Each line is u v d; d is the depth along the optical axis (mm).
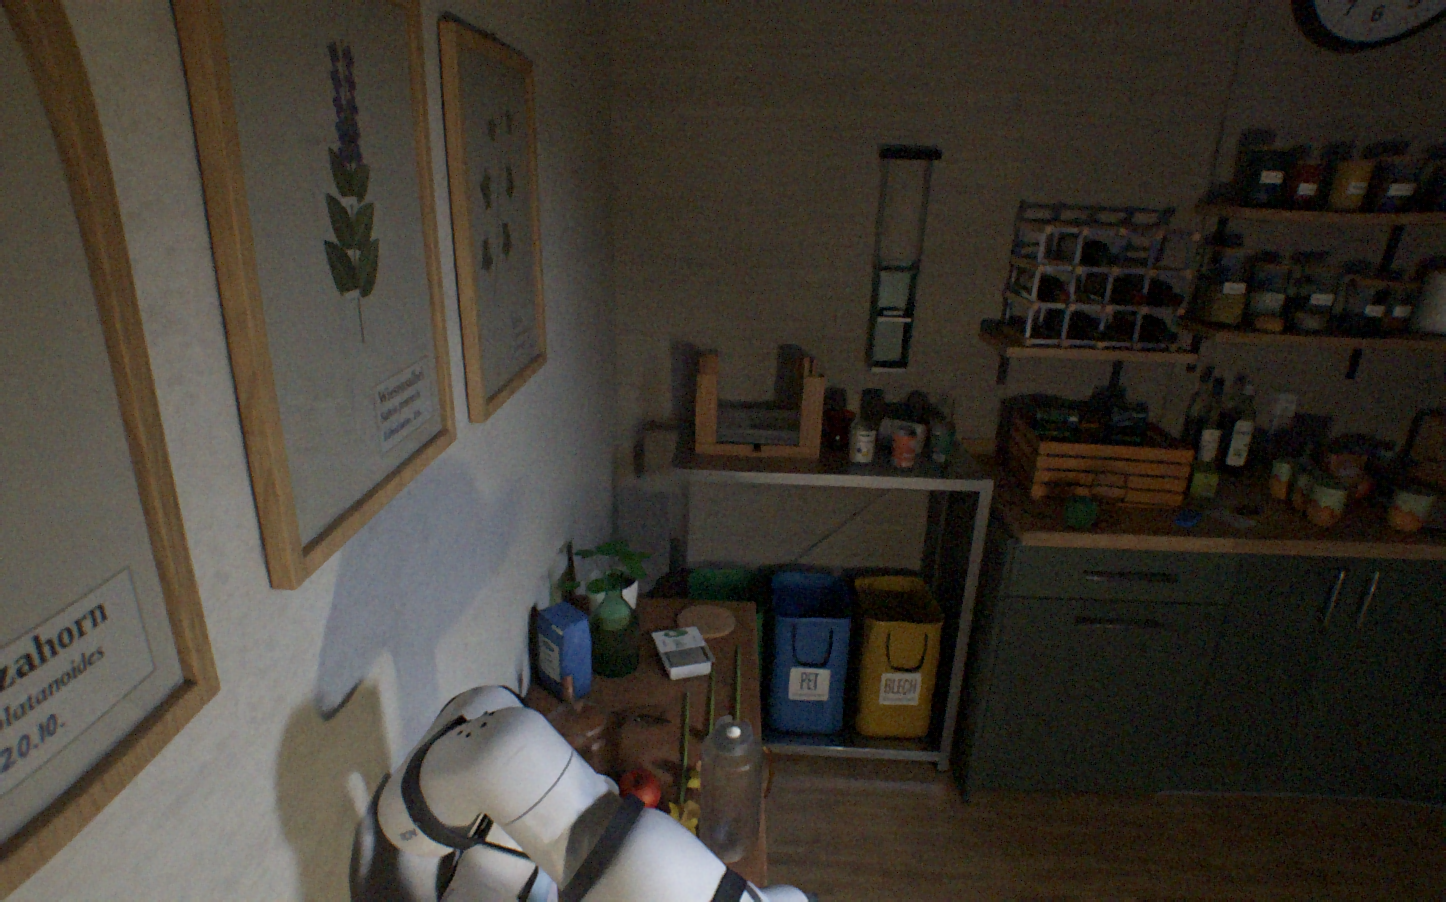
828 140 2319
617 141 2337
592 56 1979
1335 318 2450
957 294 2461
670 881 601
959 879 2150
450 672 1109
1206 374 2525
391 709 915
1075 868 2190
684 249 2436
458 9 1036
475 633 1213
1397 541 2057
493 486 1274
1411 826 2371
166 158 513
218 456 585
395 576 912
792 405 2598
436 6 961
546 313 1591
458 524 1116
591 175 2028
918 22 2207
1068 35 2204
